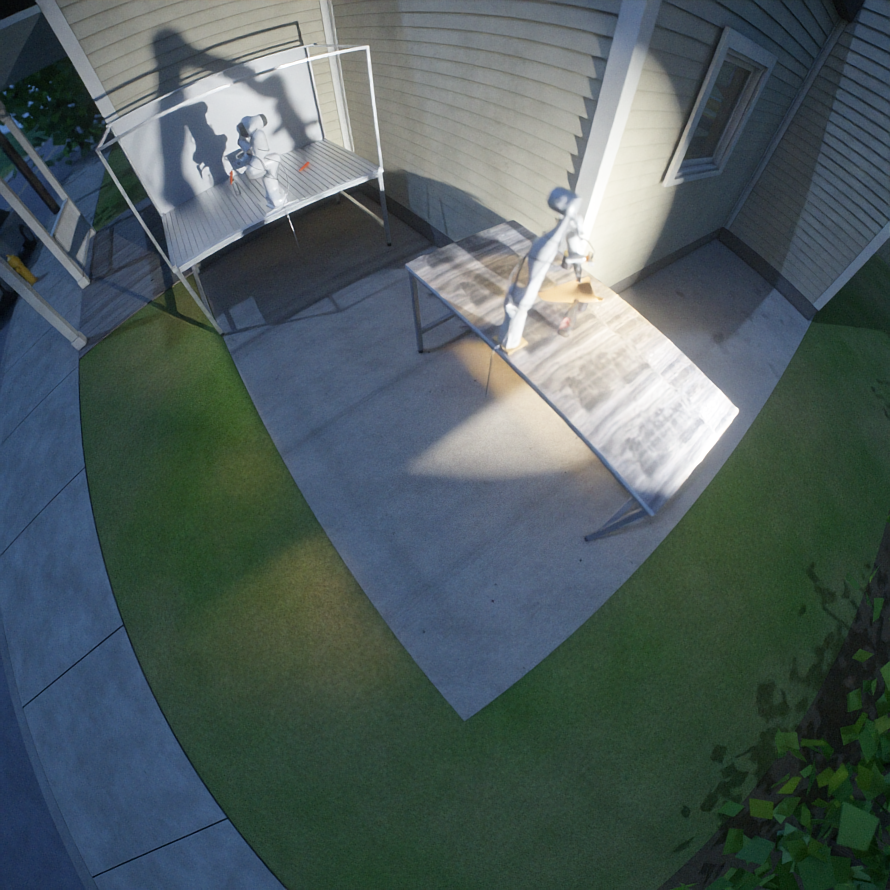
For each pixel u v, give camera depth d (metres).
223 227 2.093
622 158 1.425
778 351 2.821
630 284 2.954
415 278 1.948
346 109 2.595
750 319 2.969
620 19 0.750
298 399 2.436
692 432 1.487
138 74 1.243
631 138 1.321
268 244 3.194
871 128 1.303
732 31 0.803
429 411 2.413
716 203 2.671
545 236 1.127
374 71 1.959
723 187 2.453
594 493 2.212
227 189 2.371
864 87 1.134
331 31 1.835
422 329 2.404
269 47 1.696
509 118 1.564
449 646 1.846
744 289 3.171
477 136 1.837
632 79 0.968
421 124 2.108
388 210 3.380
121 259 3.320
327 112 2.567
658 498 1.361
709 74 1.044
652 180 1.742
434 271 1.836
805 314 3.083
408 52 1.607
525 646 1.850
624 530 2.119
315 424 2.360
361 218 3.336
